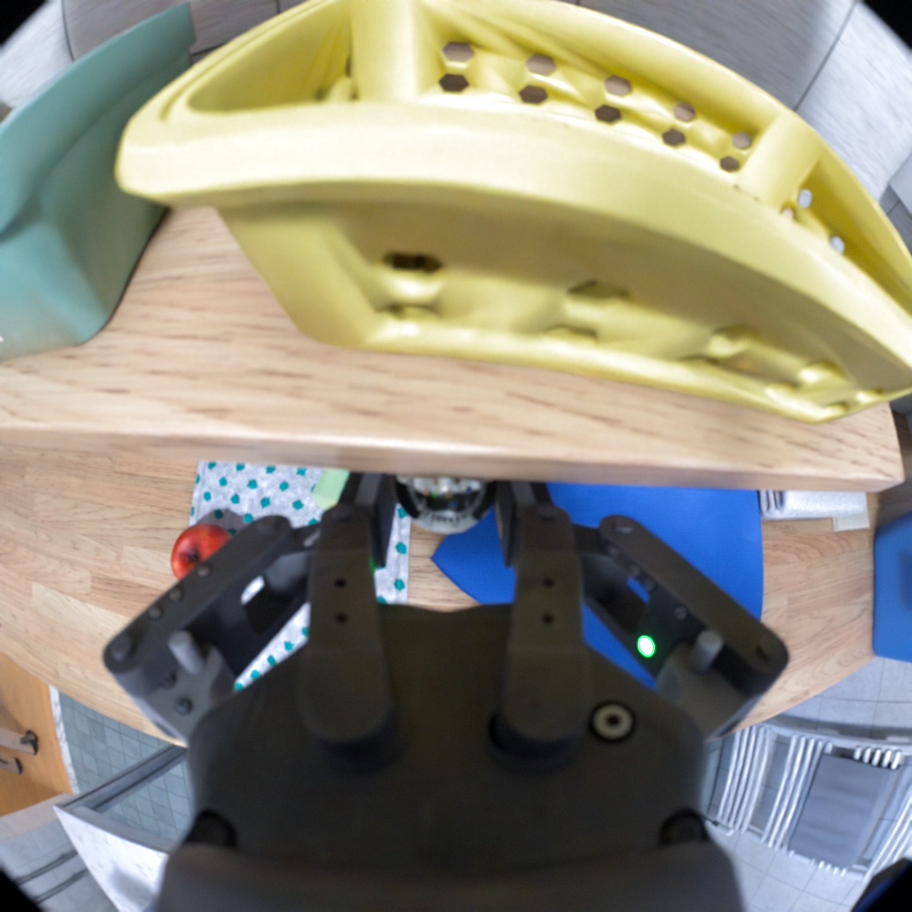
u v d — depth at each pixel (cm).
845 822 32.6
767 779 82.4
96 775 81.9
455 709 5.5
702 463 9.0
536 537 9.3
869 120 10.5
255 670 35.0
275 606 9.5
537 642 6.0
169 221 9.7
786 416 9.6
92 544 36.2
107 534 36.9
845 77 8.2
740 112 9.1
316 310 7.1
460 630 7.0
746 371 7.5
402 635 6.8
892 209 17.9
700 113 9.9
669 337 6.9
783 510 36.9
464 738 5.0
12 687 82.3
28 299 5.6
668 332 6.7
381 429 8.4
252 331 8.8
